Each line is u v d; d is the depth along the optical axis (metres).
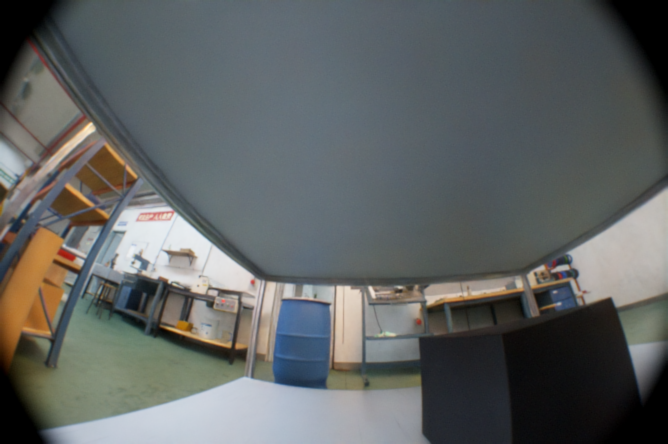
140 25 0.102
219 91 0.205
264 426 0.313
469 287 2.192
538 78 0.139
